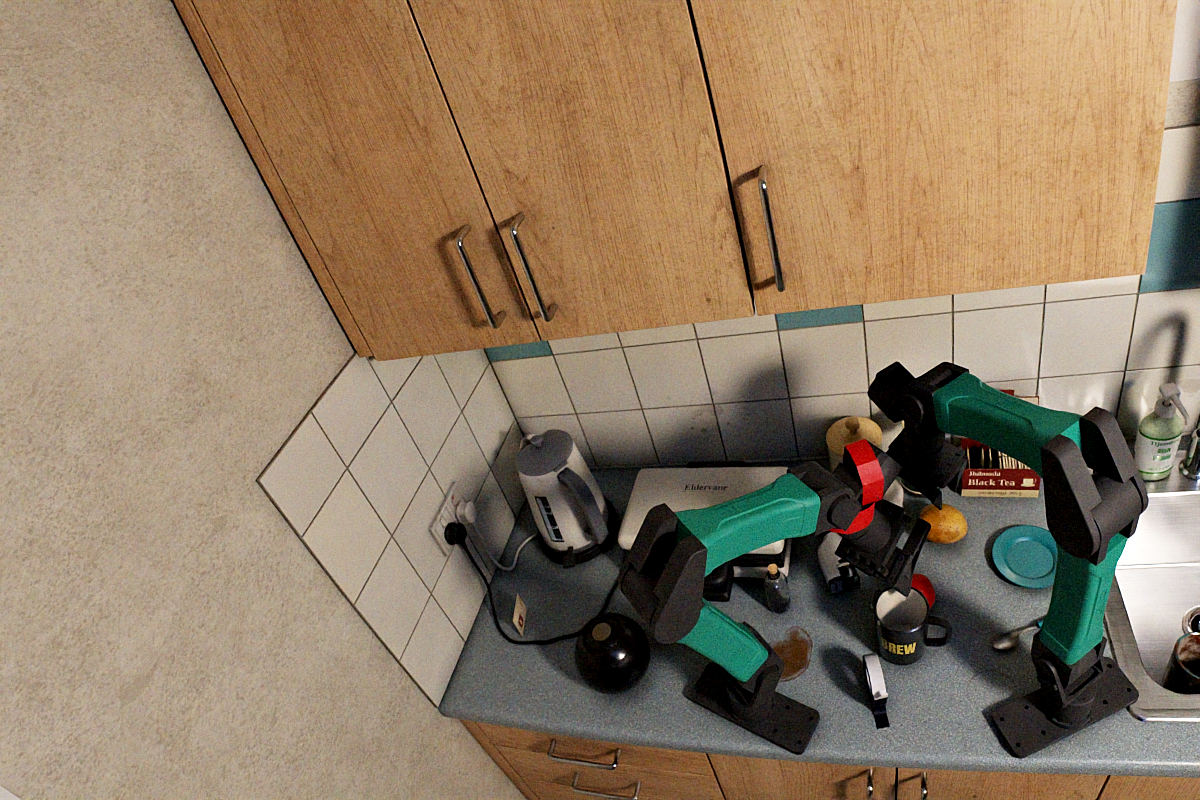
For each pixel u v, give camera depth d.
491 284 0.915
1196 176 0.838
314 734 0.922
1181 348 0.991
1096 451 0.642
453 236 0.884
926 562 1.091
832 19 0.606
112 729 0.654
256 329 0.901
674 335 1.279
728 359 1.277
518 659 1.218
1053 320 1.037
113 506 0.690
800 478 0.853
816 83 0.647
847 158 0.683
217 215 0.849
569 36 0.688
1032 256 0.681
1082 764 0.775
